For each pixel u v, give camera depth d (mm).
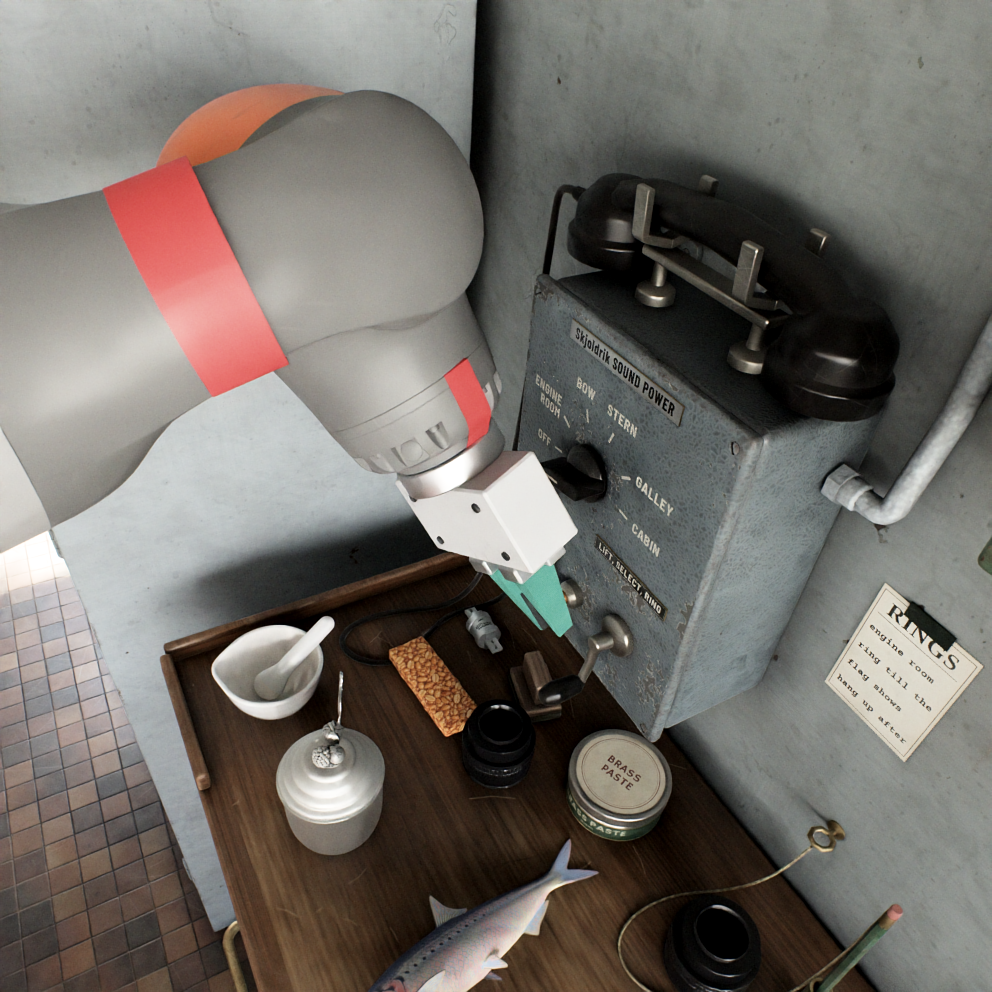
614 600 602
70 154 626
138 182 300
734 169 540
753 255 430
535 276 799
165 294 296
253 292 309
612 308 545
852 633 562
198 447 841
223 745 767
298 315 322
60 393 293
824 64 461
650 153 607
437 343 401
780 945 660
